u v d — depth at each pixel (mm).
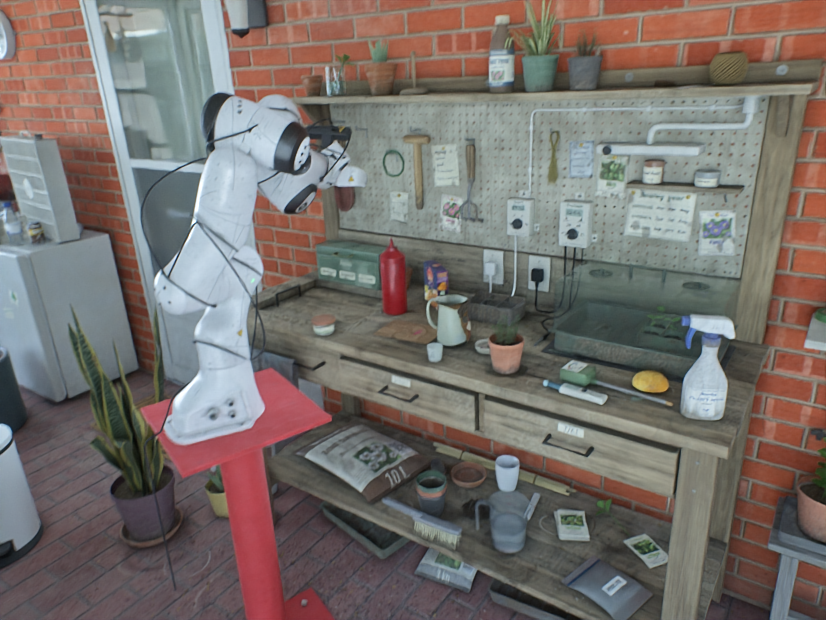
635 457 1354
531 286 1970
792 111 1453
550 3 1668
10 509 2268
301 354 1919
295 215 2563
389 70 1953
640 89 1531
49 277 3163
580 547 1880
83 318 3339
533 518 2007
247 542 1554
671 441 1283
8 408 3076
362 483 2152
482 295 1964
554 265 1912
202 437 1367
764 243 1570
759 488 1827
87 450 2938
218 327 1359
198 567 2202
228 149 1191
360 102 1997
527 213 1876
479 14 1848
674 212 1675
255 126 1188
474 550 1886
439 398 1626
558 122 1815
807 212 1541
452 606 1991
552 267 1918
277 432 1385
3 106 3627
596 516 2005
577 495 2105
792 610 1741
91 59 3010
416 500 2114
